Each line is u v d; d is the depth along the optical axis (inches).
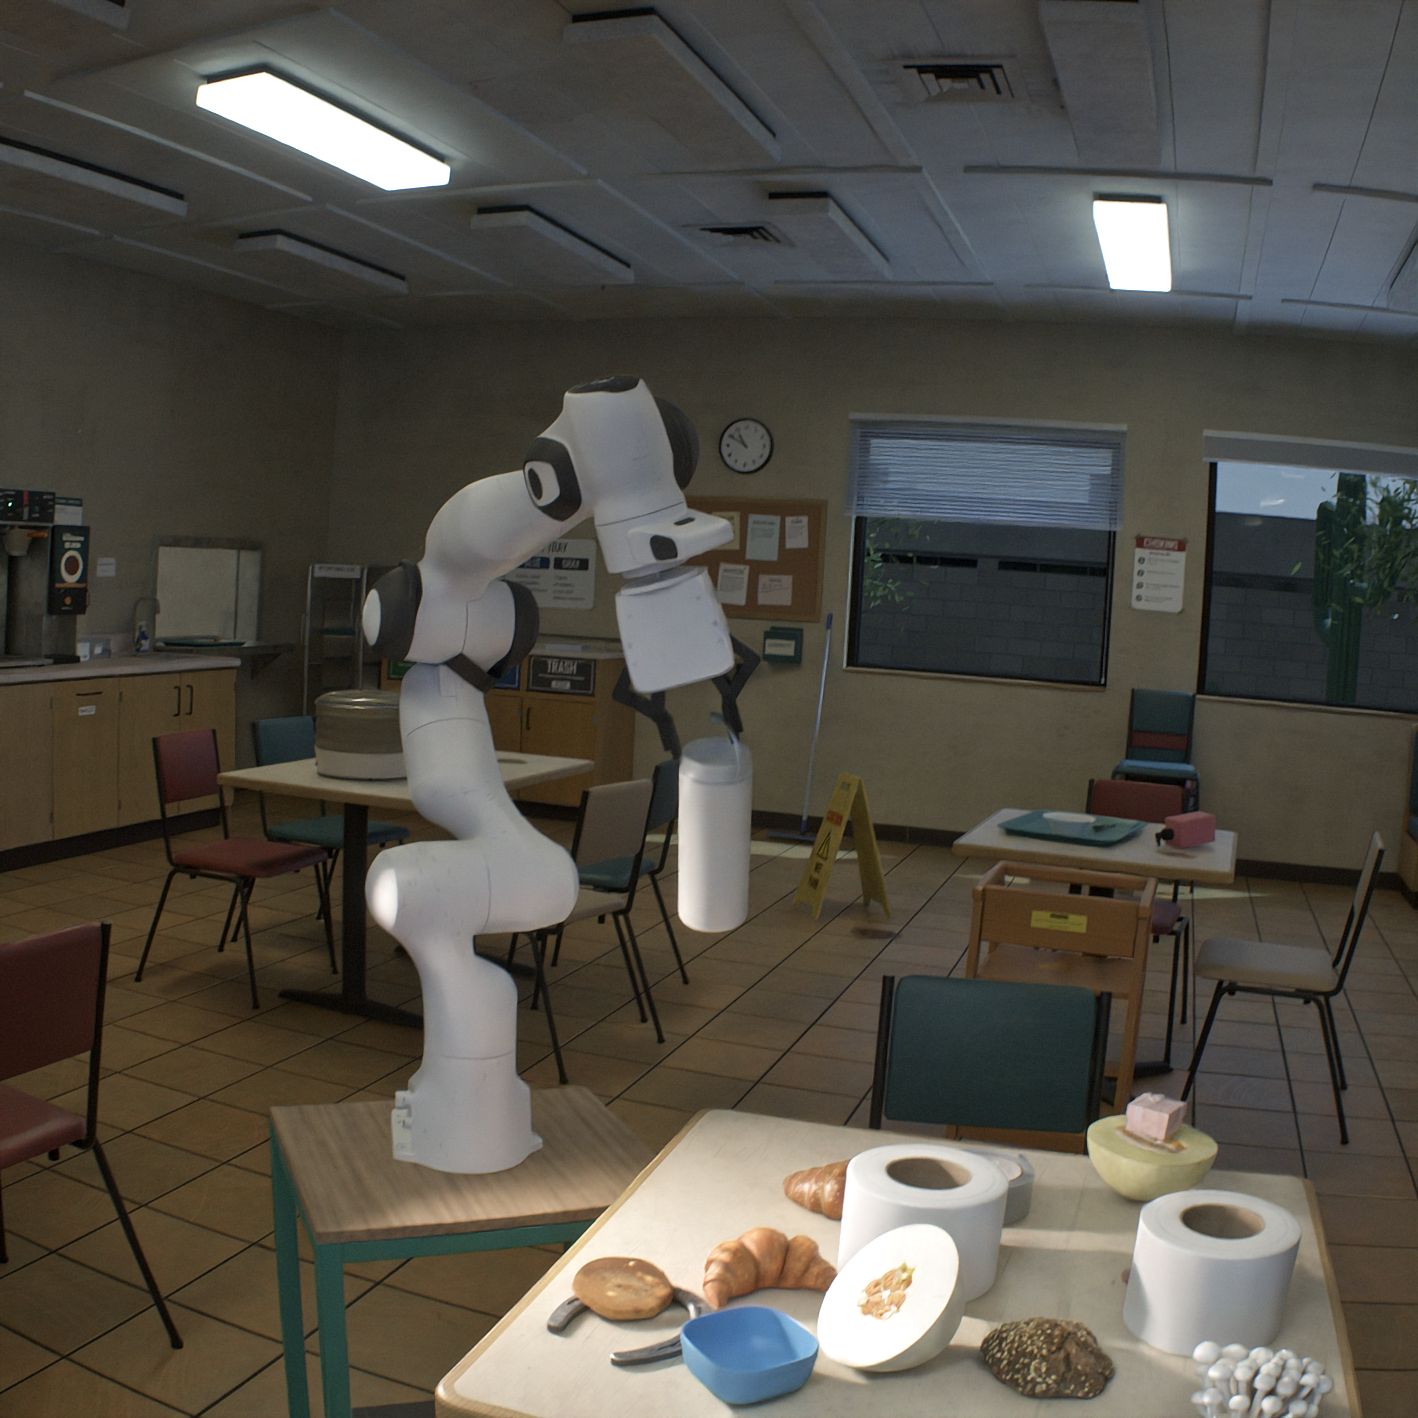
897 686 316.42
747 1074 159.43
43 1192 110.17
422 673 67.48
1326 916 255.37
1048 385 300.25
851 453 314.62
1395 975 210.90
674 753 53.85
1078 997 82.43
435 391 349.13
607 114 179.01
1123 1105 133.64
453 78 164.77
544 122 183.13
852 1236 49.84
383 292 287.96
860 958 214.39
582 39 142.16
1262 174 173.67
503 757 197.25
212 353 307.69
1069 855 143.74
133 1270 99.38
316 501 355.38
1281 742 289.30
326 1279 55.98
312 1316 96.78
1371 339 271.36
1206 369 288.51
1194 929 242.13
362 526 358.68
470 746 65.81
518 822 65.12
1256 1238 44.54
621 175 208.98
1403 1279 105.12
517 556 61.35
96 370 271.43
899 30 142.37
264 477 333.03
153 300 285.21
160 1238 105.68
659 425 50.93
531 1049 163.57
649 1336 45.47
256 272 284.14
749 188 213.15
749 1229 54.56
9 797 224.56
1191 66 140.87
